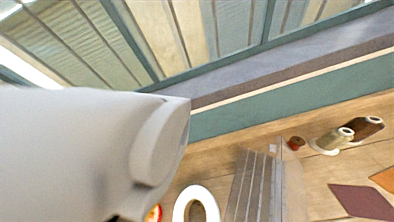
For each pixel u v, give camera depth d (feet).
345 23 0.932
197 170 1.394
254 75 0.766
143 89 1.184
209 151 1.543
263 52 1.037
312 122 1.382
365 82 1.061
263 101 1.064
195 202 1.145
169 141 0.186
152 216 1.073
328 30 0.936
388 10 0.856
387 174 0.869
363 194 0.833
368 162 0.959
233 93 0.814
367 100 1.180
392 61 0.909
